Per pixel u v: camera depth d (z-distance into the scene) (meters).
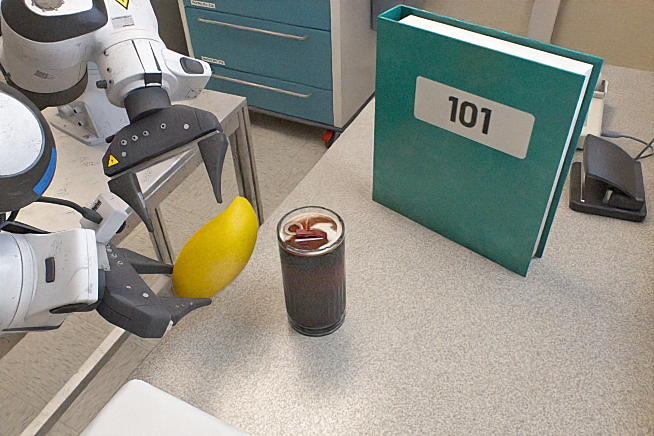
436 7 2.572
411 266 0.767
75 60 0.674
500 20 2.473
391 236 0.814
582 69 0.576
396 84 0.718
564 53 0.598
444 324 0.691
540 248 0.759
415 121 0.729
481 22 2.517
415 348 0.666
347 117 2.470
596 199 0.834
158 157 0.672
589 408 0.599
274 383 0.637
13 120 0.394
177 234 2.188
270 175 2.457
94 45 0.665
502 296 0.721
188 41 2.560
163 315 0.538
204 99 1.257
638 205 0.804
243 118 1.280
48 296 0.461
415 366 0.647
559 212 0.840
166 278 1.822
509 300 0.715
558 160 0.617
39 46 0.626
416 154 0.759
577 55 0.590
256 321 0.705
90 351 1.783
